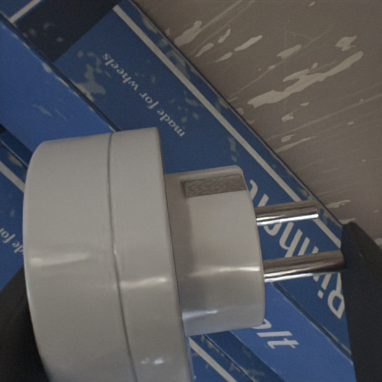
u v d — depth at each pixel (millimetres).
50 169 98
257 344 373
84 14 279
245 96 311
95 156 100
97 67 275
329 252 110
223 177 111
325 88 279
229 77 307
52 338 90
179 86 302
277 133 320
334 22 249
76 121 281
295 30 262
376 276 96
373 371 100
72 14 274
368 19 240
